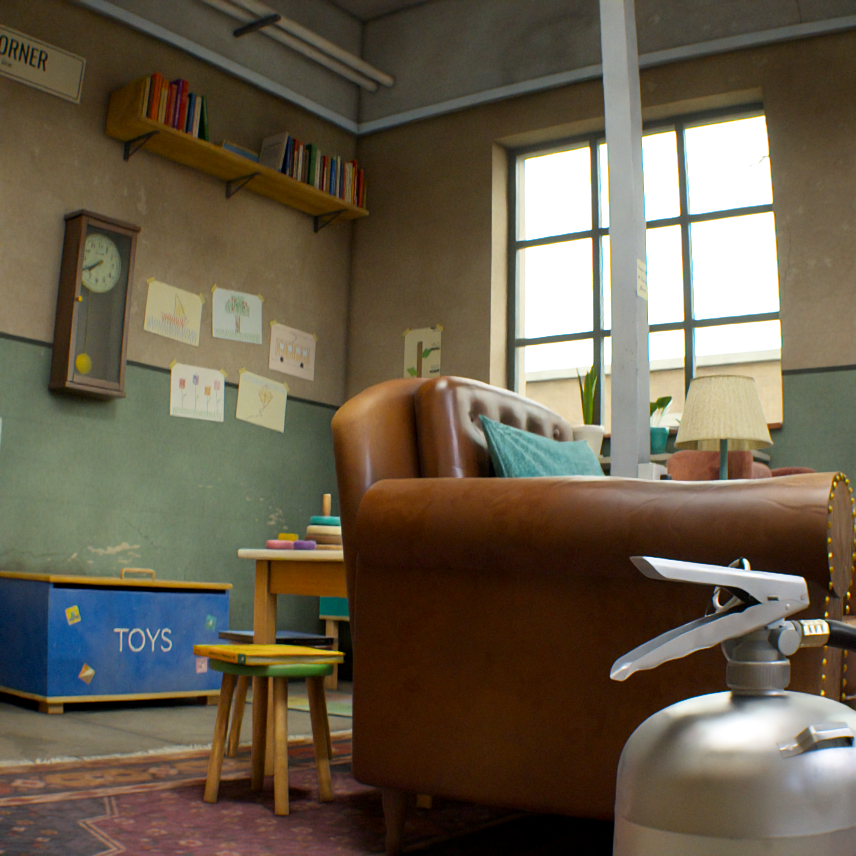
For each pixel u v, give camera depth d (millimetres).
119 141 4076
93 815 1883
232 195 4590
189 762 2547
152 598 3543
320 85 5108
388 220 5128
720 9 4209
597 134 4669
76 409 3868
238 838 1812
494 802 1598
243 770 2492
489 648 1633
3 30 3596
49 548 3727
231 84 4605
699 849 565
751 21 4118
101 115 4000
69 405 3842
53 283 3802
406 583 1742
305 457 4892
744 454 2952
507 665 1610
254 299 4674
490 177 4810
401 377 4963
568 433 2293
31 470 3686
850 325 3762
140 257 4155
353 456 1857
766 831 551
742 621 637
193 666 3668
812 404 3821
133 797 2083
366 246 5188
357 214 4996
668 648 621
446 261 4896
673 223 4403
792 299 3912
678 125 4432
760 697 625
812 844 548
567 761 1528
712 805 565
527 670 1589
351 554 1827
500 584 1638
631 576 1511
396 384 1993
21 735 2718
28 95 3708
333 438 1888
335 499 5044
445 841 1860
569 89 4615
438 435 1933
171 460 4240
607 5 2951
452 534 1674
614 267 2848
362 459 1857
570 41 4641
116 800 2037
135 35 4145
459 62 5000
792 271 3923
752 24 4114
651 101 4366
